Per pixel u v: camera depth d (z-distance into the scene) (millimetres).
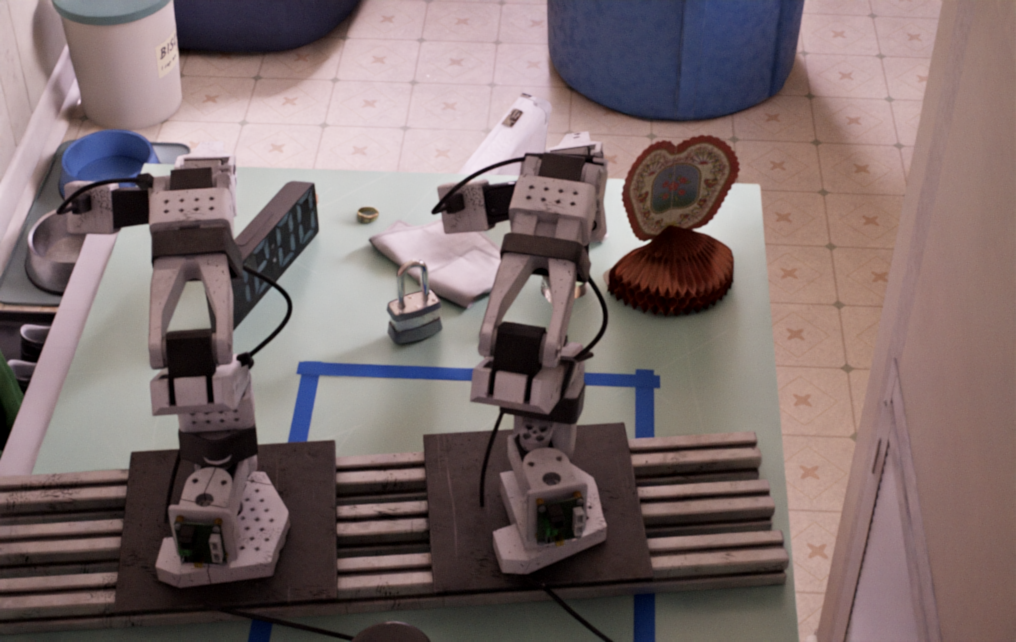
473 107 3176
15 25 2892
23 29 2935
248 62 3293
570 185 1127
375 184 1618
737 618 1227
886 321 1740
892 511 1649
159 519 1250
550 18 3196
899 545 1601
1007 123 1263
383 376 1418
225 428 1203
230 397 1062
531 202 1121
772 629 1219
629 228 1568
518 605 1236
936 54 1534
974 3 1386
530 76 3255
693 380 1415
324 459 1296
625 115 3157
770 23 3039
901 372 1648
